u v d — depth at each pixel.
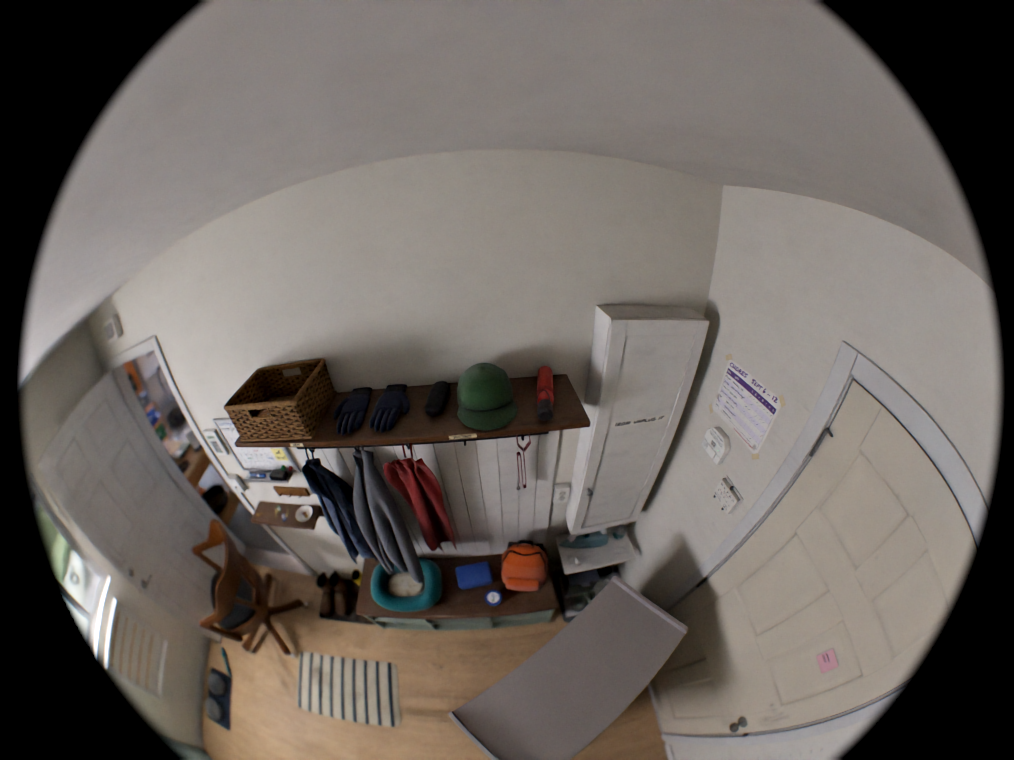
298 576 1.793
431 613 1.372
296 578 1.773
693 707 0.721
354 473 1.206
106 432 0.587
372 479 1.107
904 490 0.207
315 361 0.898
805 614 0.408
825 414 0.480
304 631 1.409
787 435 0.629
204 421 0.966
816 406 0.512
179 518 1.150
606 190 0.736
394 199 0.690
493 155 0.660
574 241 0.817
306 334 0.858
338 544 1.565
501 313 0.918
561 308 0.931
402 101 0.266
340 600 1.627
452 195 0.710
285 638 1.307
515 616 1.534
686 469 1.170
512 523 1.529
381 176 0.647
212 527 1.163
